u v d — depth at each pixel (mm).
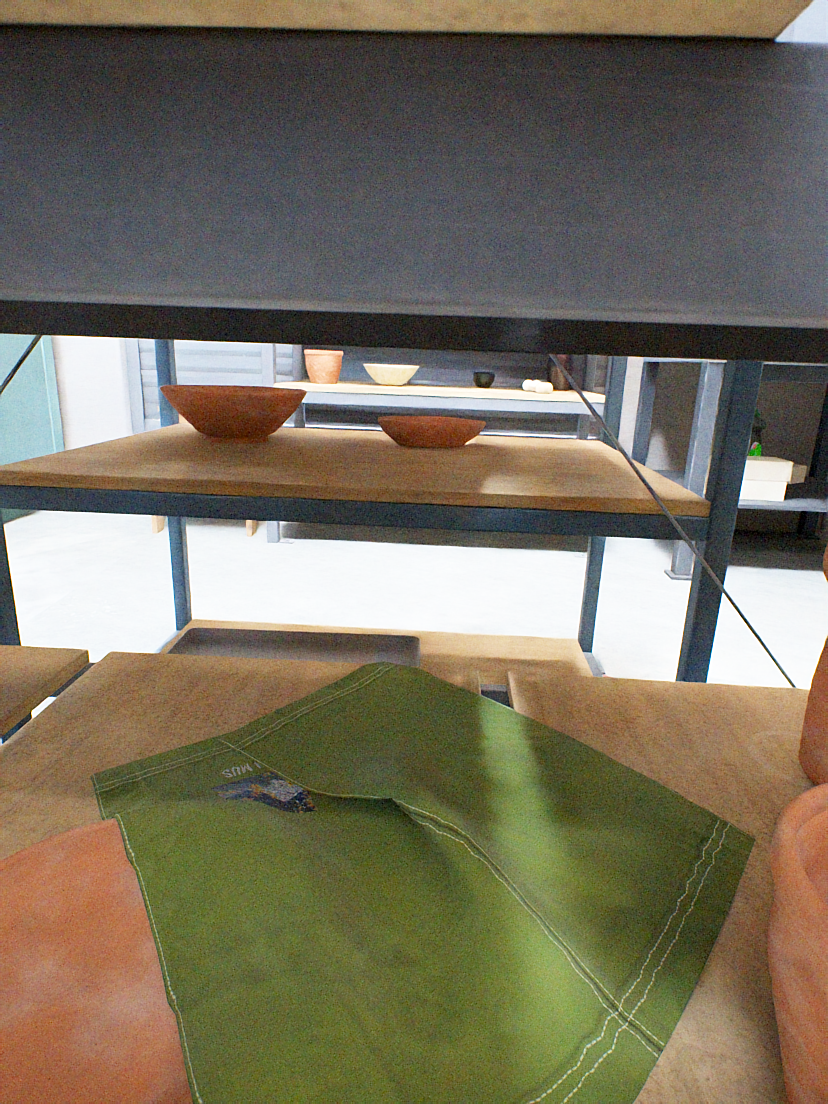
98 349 2718
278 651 1098
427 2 81
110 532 2398
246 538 2386
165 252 97
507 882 330
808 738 466
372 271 96
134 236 96
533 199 92
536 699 567
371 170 92
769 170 90
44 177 95
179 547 1167
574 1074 264
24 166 94
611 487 680
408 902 347
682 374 2631
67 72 91
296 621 1661
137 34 89
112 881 330
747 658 1544
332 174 93
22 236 97
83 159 94
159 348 1071
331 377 2285
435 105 90
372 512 642
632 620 1750
